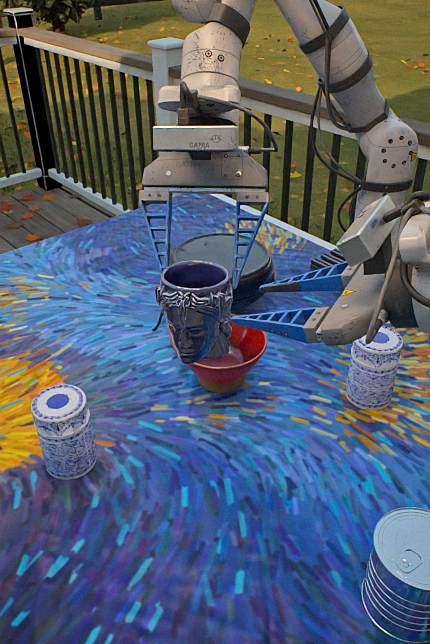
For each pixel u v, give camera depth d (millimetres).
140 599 717
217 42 676
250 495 841
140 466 889
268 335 1156
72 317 1220
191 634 681
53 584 735
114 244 1484
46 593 726
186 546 776
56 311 1239
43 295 1292
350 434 935
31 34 3157
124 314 1225
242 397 1011
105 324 1197
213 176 692
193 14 711
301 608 704
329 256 1375
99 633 684
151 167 704
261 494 843
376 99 1107
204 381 1017
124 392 1027
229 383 1004
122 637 680
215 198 1710
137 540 784
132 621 695
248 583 732
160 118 2549
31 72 3404
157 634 682
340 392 1017
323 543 776
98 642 676
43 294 1295
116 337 1160
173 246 1470
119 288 1310
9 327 1194
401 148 1091
